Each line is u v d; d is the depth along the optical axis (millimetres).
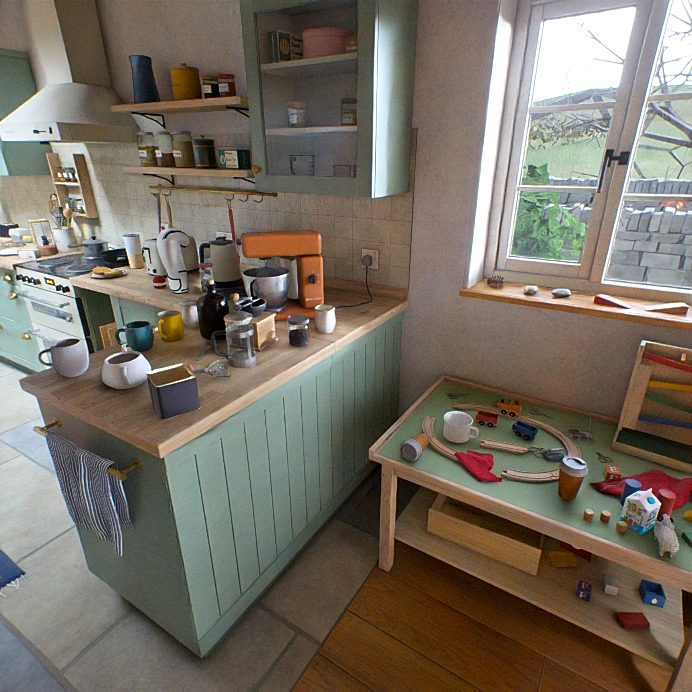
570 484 1362
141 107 2285
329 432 1788
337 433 1845
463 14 1617
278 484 1563
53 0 2361
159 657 1533
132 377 1296
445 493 1541
